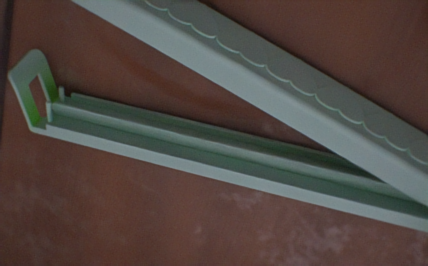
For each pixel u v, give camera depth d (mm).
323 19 177
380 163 174
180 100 204
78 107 206
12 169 244
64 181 238
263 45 180
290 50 184
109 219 241
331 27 177
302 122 175
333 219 210
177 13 176
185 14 177
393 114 184
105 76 209
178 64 198
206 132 204
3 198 254
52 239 257
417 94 179
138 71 202
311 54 183
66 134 203
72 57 209
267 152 199
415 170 172
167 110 208
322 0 174
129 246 245
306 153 197
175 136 199
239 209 219
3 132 236
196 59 175
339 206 185
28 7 204
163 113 209
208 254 234
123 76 206
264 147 200
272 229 220
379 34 174
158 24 173
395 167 173
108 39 201
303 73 178
